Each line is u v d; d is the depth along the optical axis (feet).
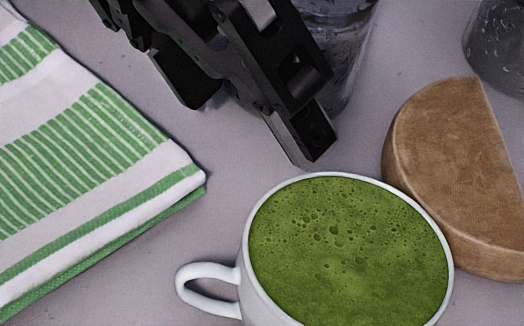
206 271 2.032
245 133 2.492
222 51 1.674
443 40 2.773
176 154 2.307
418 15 2.809
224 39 2.645
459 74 2.715
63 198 2.240
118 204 2.227
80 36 2.571
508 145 2.610
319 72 1.641
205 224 2.333
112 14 1.832
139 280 2.228
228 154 2.449
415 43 2.750
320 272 2.033
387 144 2.457
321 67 1.633
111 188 2.261
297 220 2.091
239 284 2.057
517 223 2.347
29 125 2.364
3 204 2.223
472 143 2.458
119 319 2.170
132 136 2.331
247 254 2.026
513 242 2.318
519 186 2.407
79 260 2.154
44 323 2.136
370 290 2.029
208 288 2.245
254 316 2.031
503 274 2.345
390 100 2.626
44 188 2.257
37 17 2.581
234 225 2.344
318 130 1.747
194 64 1.969
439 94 2.535
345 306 2.001
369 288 2.031
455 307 2.323
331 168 2.478
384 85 2.650
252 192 2.402
